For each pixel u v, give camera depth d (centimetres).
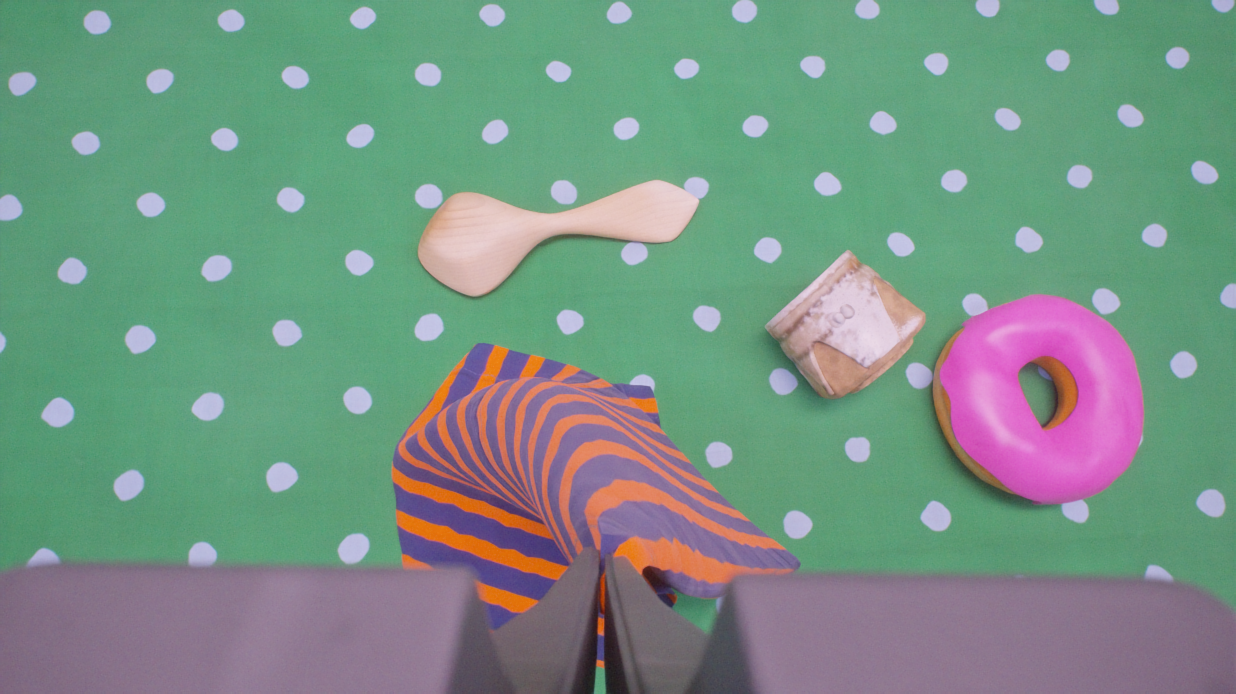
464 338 40.3
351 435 38.9
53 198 40.9
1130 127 44.7
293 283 40.5
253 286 40.3
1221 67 45.8
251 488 38.2
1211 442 40.9
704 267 41.7
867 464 39.8
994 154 43.9
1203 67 45.7
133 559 37.2
